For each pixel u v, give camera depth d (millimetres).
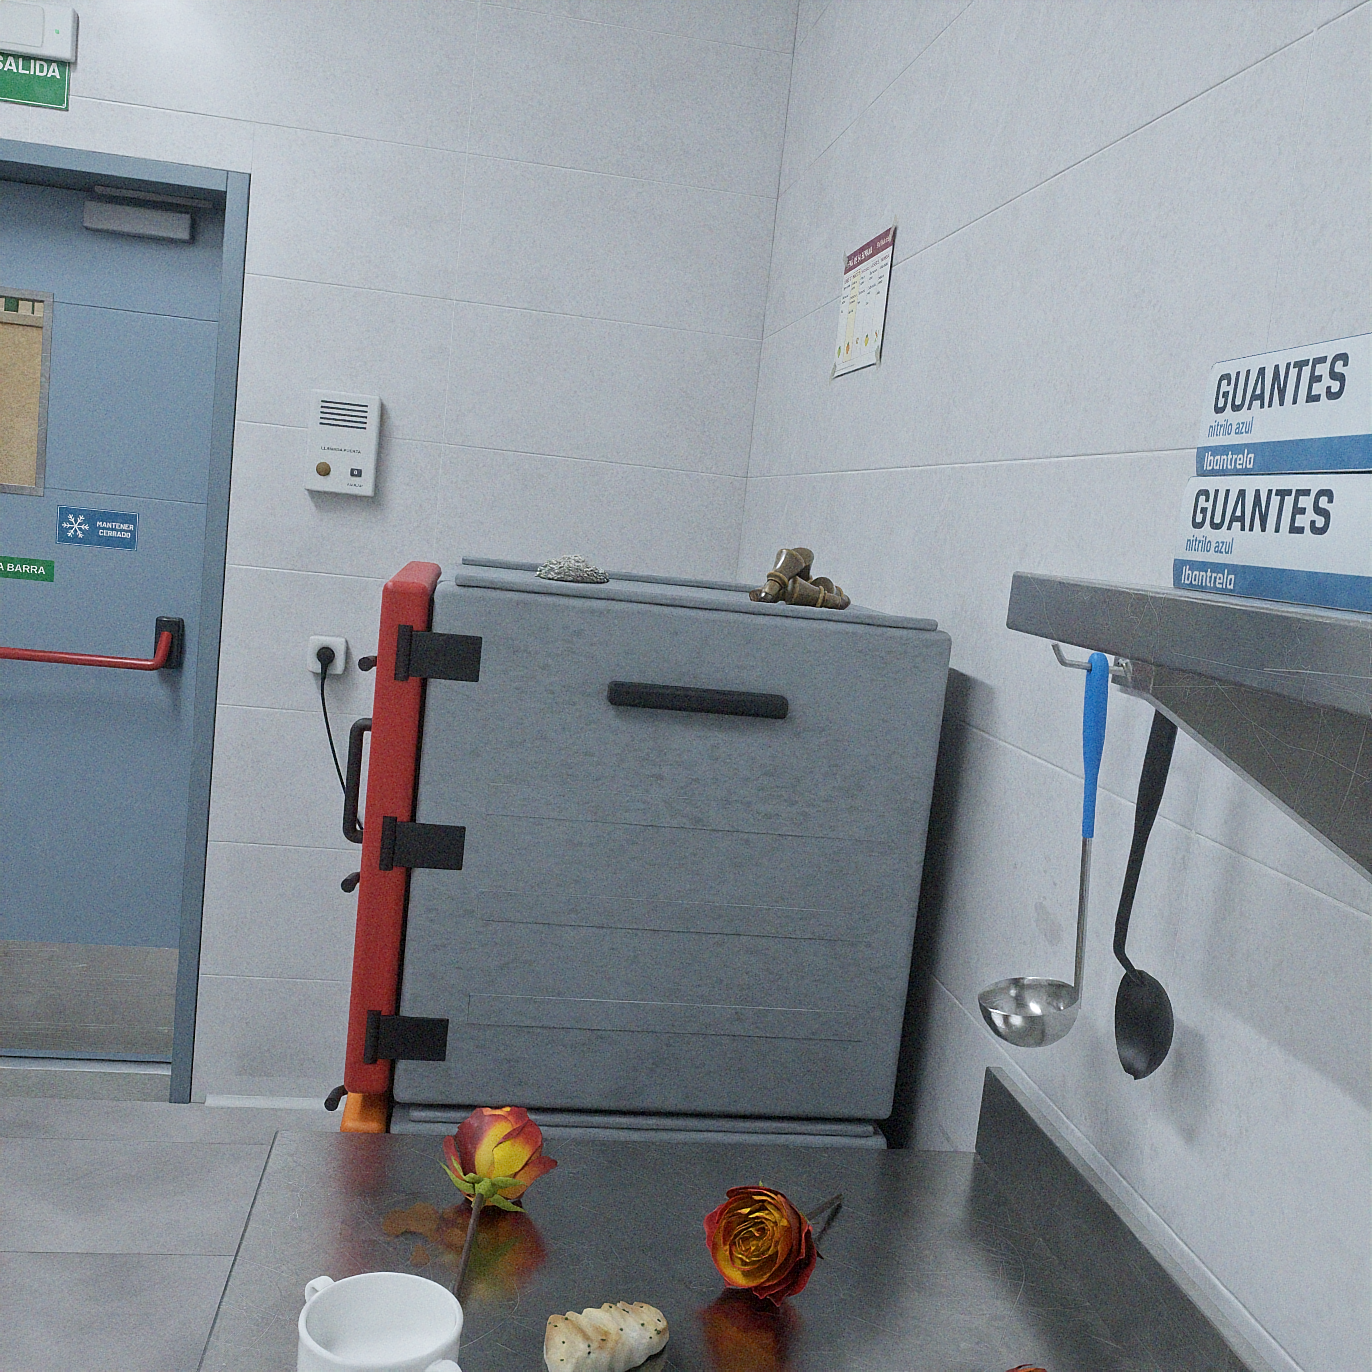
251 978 3176
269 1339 961
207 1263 2558
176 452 3187
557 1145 1298
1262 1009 1009
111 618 3214
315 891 3172
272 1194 1155
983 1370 1014
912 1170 1324
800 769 1553
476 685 1485
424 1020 1523
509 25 2984
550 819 1517
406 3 2947
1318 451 671
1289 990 979
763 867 1561
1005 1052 1463
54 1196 2731
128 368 3147
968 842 1617
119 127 2894
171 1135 3029
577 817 1519
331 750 3134
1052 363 1494
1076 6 1513
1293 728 734
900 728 1564
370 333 3026
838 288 2479
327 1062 3229
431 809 1495
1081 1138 1273
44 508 3159
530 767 1506
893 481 2041
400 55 2959
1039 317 1541
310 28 2925
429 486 3089
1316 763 739
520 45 2993
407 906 1536
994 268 1696
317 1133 1271
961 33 1904
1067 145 1504
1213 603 590
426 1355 897
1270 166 1097
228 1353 941
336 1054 3230
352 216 2988
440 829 1498
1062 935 1348
